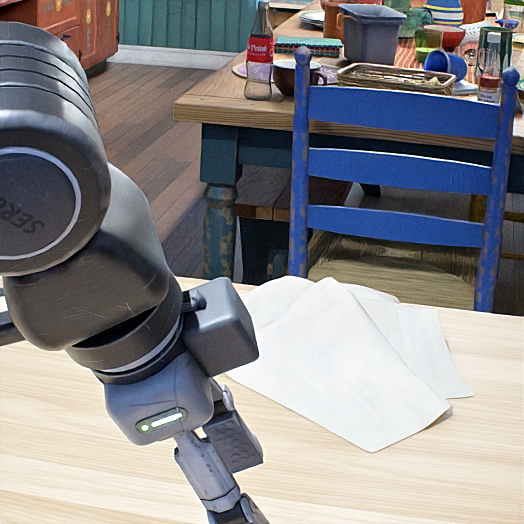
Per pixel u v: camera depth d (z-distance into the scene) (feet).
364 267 7.704
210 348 1.298
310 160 7.223
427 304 7.461
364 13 9.705
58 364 3.027
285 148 8.057
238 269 11.811
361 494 2.485
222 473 1.385
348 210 7.285
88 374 2.981
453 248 8.161
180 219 13.267
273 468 2.576
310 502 2.445
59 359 3.056
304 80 6.957
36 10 17.478
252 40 7.807
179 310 1.263
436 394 2.878
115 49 21.560
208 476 1.379
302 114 7.055
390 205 14.189
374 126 6.942
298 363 3.021
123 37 22.314
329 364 3.019
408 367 3.007
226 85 8.426
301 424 2.782
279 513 2.398
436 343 3.139
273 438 2.709
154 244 1.186
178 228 12.957
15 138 0.994
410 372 2.982
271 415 2.819
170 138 16.839
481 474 2.584
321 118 7.041
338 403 2.873
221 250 8.367
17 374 2.955
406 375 2.969
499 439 2.746
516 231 13.467
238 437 1.578
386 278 7.580
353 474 2.566
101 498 2.414
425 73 8.169
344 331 3.043
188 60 22.198
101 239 1.114
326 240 8.238
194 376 1.279
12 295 1.127
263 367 3.010
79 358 1.247
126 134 16.959
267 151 8.091
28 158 1.004
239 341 1.298
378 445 2.691
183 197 14.085
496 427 2.805
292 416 2.819
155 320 1.228
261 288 3.444
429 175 7.033
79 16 19.370
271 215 8.986
